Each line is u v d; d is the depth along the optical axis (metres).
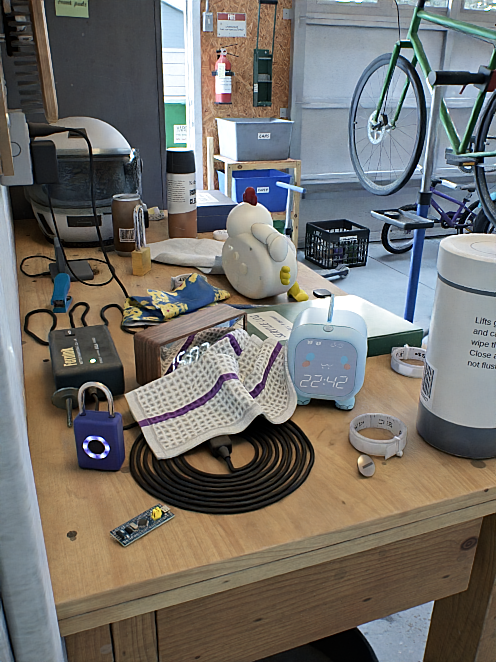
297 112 4.189
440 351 0.589
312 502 0.544
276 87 4.122
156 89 1.568
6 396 0.193
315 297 1.041
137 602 0.465
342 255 4.250
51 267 1.138
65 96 1.498
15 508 0.208
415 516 0.545
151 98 1.573
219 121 3.965
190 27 3.781
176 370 0.682
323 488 0.563
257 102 4.040
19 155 0.886
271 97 4.061
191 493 0.551
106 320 0.919
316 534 0.508
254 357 0.738
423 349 0.807
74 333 0.767
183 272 1.160
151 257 1.235
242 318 0.780
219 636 0.557
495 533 0.678
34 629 0.232
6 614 0.226
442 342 0.585
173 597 0.476
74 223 1.266
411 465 0.598
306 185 4.477
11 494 0.206
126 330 0.888
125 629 0.512
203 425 0.630
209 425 0.627
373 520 0.526
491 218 2.407
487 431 0.592
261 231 0.963
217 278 1.129
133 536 0.497
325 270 3.928
